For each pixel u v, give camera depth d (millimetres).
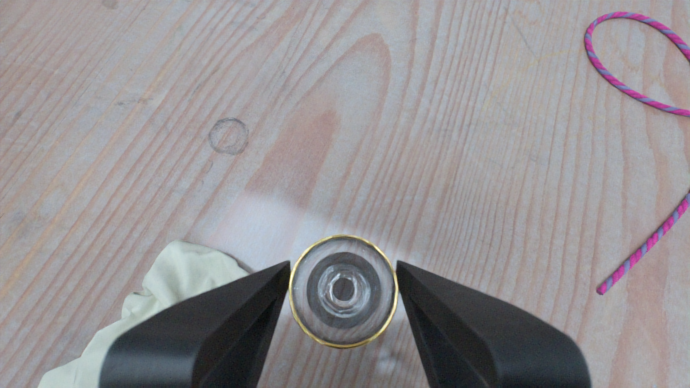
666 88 268
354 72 275
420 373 207
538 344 67
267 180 247
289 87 272
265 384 206
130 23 293
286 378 207
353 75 275
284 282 133
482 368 70
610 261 227
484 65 276
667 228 228
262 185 246
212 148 256
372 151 254
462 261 228
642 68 274
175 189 246
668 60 276
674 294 220
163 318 78
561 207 239
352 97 268
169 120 263
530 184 244
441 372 99
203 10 297
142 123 263
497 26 289
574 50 280
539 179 245
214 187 246
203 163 252
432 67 276
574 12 292
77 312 220
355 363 209
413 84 271
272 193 244
